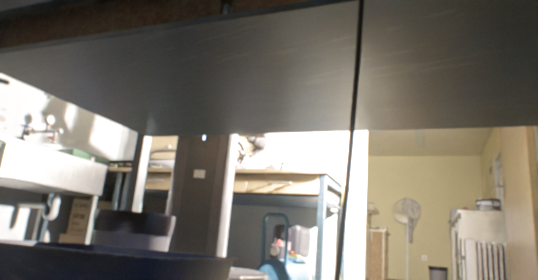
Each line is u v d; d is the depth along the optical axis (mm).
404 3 537
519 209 2768
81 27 796
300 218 2796
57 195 2588
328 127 1100
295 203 2547
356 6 552
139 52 746
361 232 2621
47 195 2781
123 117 1170
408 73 739
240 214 2971
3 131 2624
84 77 890
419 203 6143
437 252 5873
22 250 689
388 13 562
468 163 6043
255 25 621
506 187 3240
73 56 787
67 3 761
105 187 3373
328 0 556
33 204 2636
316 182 2168
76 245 997
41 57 805
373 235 5477
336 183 2397
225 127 1183
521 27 568
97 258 634
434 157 6243
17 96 2717
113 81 899
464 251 3513
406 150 6071
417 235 6033
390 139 5573
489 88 773
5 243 695
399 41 632
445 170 6134
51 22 836
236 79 831
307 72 770
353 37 632
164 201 3247
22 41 855
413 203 5873
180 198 1653
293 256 2277
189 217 1627
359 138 2795
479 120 949
